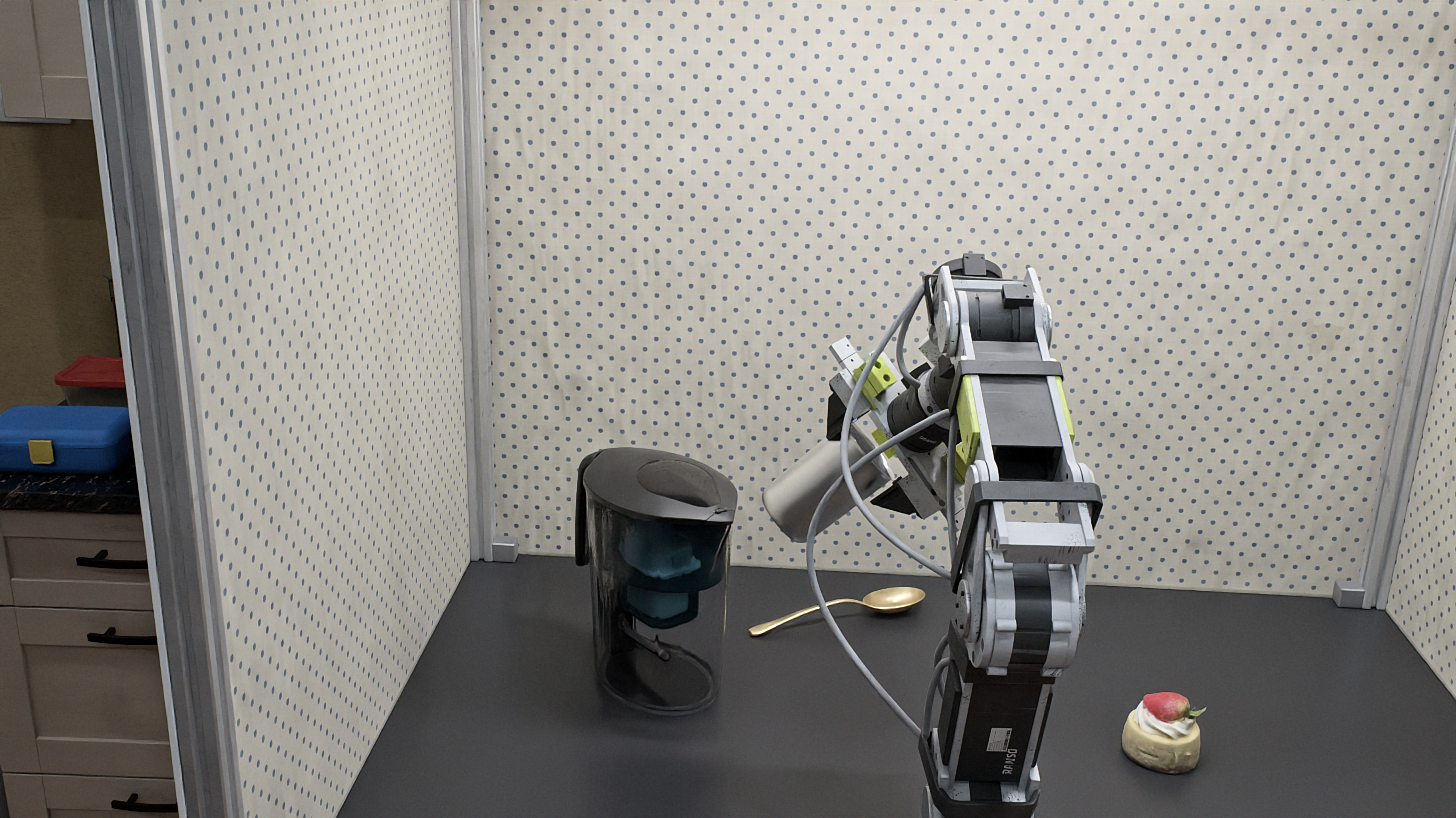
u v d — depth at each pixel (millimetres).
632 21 1672
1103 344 1770
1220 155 1682
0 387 2675
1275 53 1639
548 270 1783
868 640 1725
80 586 2130
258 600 1142
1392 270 1716
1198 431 1802
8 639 2164
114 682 2195
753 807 1404
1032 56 1657
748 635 1728
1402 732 1566
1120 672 1671
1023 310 1094
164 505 939
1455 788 1469
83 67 2150
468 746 1489
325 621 1311
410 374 1559
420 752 1476
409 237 1528
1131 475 1828
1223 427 1798
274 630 1181
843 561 1895
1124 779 1467
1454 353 1680
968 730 1070
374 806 1388
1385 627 1795
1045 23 1644
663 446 1854
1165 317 1754
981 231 1731
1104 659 1698
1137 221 1715
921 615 1789
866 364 1181
